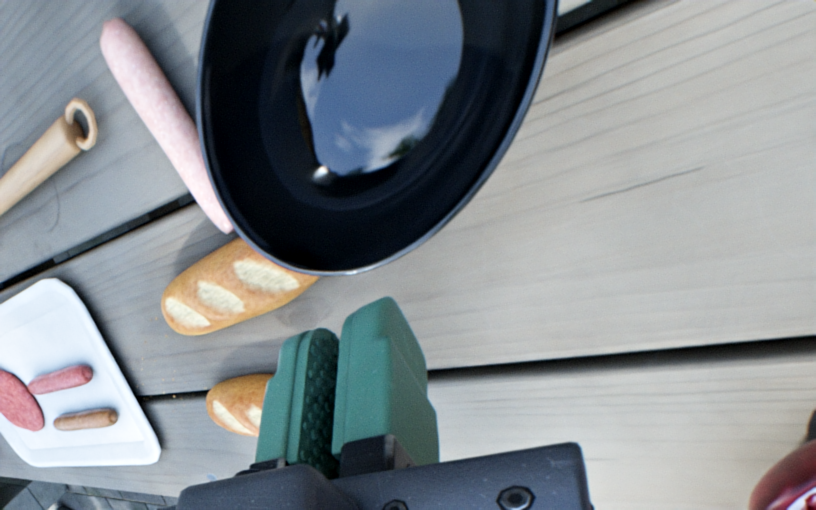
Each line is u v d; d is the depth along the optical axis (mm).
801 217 173
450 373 291
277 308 317
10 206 373
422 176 194
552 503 65
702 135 173
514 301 240
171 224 318
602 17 173
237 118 198
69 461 631
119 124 291
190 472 512
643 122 178
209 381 400
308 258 207
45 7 268
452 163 182
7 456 783
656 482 262
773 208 175
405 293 266
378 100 197
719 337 207
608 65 174
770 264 185
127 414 495
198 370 398
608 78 176
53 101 304
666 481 259
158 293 365
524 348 252
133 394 472
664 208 190
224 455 458
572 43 175
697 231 190
